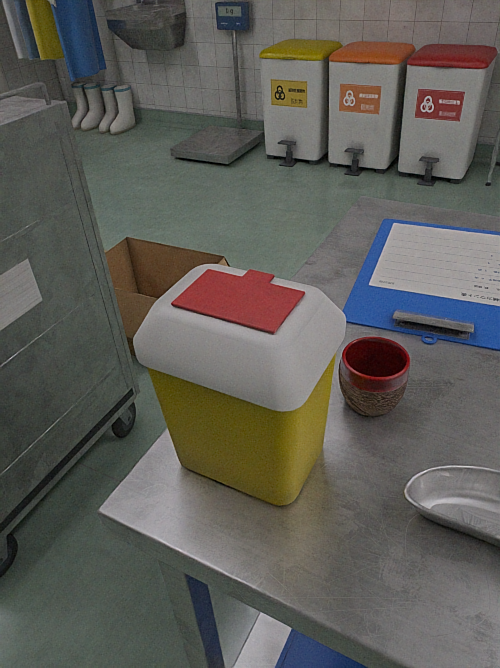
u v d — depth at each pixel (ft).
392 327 2.217
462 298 2.348
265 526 1.538
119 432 5.330
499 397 1.885
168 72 13.036
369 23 10.362
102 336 4.507
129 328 6.042
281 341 1.235
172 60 12.801
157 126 13.918
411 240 2.779
